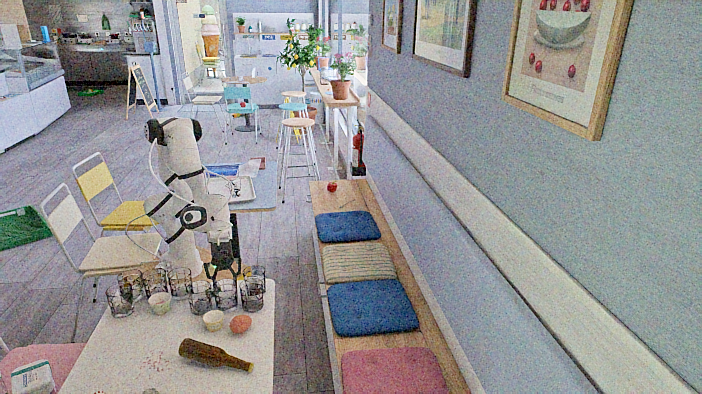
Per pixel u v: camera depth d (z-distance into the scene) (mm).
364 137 3560
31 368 1623
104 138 6378
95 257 2501
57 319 2732
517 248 1356
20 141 6087
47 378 1581
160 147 1865
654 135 840
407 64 2480
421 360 1762
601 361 1006
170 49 8156
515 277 1377
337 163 5257
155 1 7826
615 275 958
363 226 2830
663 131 819
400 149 2698
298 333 2636
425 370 1712
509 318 1314
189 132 1732
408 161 2473
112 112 7892
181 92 8517
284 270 3259
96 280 3027
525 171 1301
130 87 7298
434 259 1943
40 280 3112
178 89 8441
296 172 5165
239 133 6698
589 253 1038
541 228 1232
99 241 2669
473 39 1611
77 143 6139
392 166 2679
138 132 6692
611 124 949
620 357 947
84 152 5774
